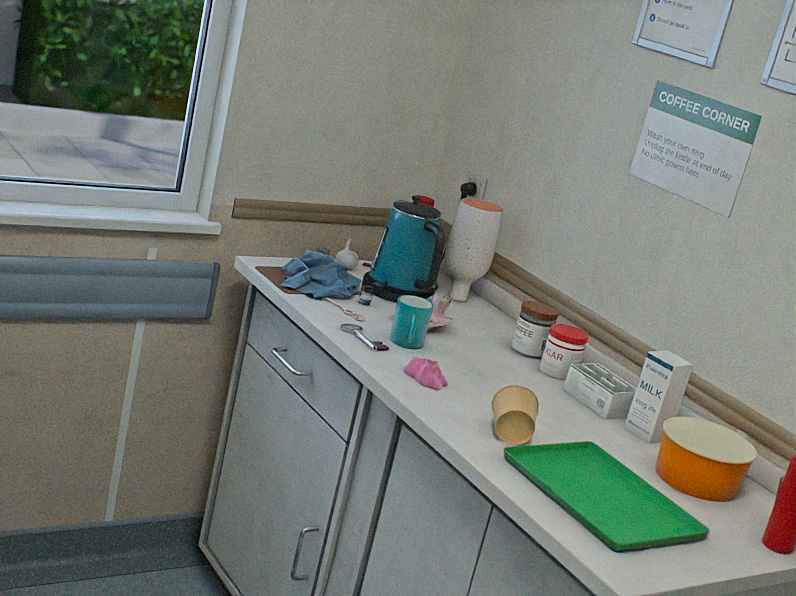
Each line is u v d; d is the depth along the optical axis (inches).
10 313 104.25
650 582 69.42
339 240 120.65
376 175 119.87
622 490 80.42
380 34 113.62
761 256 88.03
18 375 107.93
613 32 101.69
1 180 103.57
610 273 101.64
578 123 105.33
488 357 99.93
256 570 110.14
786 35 86.19
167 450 119.81
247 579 111.73
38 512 114.77
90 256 107.00
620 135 100.81
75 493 116.11
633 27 99.65
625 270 100.11
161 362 115.33
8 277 102.82
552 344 98.39
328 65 112.00
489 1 116.58
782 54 86.47
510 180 113.43
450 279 119.32
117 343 111.96
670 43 95.88
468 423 85.64
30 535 115.22
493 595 79.83
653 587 68.94
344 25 111.21
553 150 108.16
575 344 97.71
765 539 77.48
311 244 119.05
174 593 117.57
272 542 107.46
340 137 115.85
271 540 107.63
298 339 103.72
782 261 86.41
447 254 111.30
